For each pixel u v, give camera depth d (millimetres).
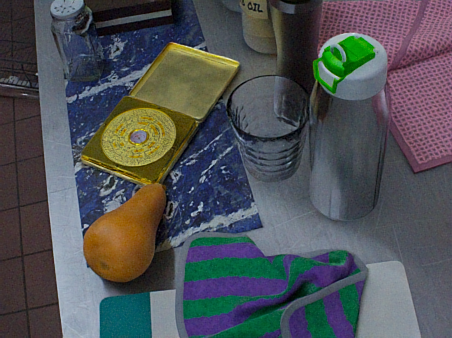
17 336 1686
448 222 713
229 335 624
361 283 663
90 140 796
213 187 764
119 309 686
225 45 895
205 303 680
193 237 726
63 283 711
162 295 692
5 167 2010
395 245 703
